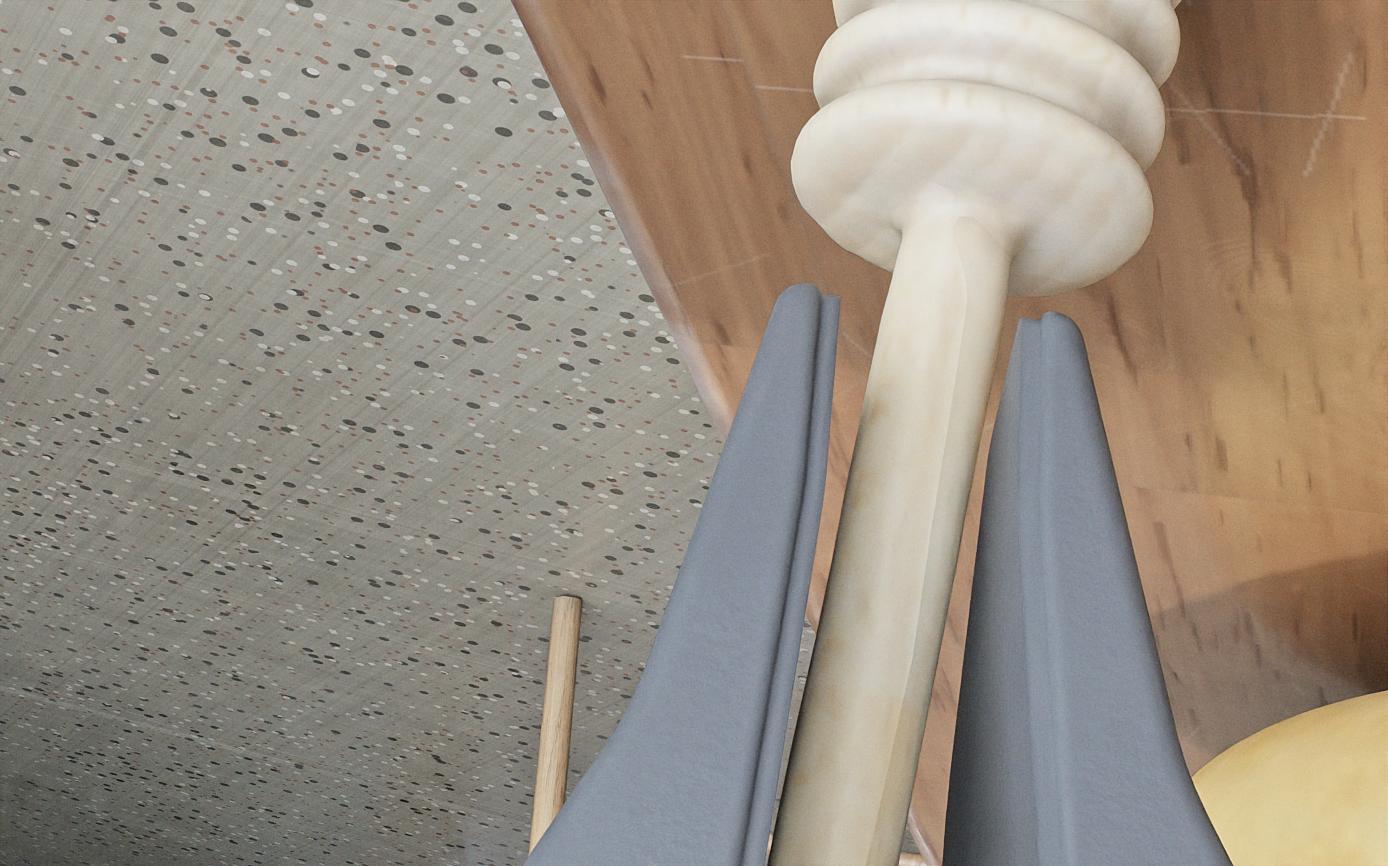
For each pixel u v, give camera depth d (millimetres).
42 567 2876
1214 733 300
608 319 2022
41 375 2376
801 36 189
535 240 1931
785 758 2912
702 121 203
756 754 120
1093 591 127
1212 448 235
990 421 239
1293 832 242
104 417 2435
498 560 2548
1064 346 137
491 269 1989
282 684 3075
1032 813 120
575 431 2228
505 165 1839
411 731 3133
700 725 121
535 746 3078
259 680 3081
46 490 2650
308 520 2563
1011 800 126
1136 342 220
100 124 1915
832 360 136
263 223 2003
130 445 2485
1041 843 118
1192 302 212
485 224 1925
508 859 3581
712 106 201
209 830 3807
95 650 3116
